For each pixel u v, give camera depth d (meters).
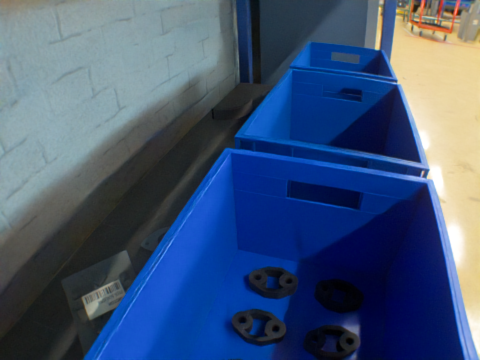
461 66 2.309
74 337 0.406
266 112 0.576
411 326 0.289
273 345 0.393
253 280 0.465
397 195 0.374
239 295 0.467
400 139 0.563
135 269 0.529
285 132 0.795
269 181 0.432
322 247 0.475
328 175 0.394
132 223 0.630
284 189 0.432
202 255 0.380
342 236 0.447
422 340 0.248
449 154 1.054
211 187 0.375
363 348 0.372
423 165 0.380
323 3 1.164
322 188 0.469
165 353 0.307
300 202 0.436
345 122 0.778
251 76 1.348
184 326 0.353
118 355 0.217
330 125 0.800
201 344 0.398
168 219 0.638
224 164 0.408
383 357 0.352
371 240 0.433
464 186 0.884
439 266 0.258
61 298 0.467
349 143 0.809
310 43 1.059
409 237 0.385
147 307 0.260
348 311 0.423
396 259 0.429
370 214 0.406
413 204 0.372
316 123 0.813
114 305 0.431
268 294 0.452
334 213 0.427
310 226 0.457
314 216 0.442
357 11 1.131
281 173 0.417
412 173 0.395
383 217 0.401
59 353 0.380
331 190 0.465
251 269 0.509
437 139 1.155
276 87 0.641
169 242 0.292
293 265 0.511
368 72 1.059
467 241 0.689
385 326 0.391
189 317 0.365
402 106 0.576
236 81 1.454
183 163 0.814
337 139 0.816
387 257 0.442
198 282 0.380
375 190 0.382
